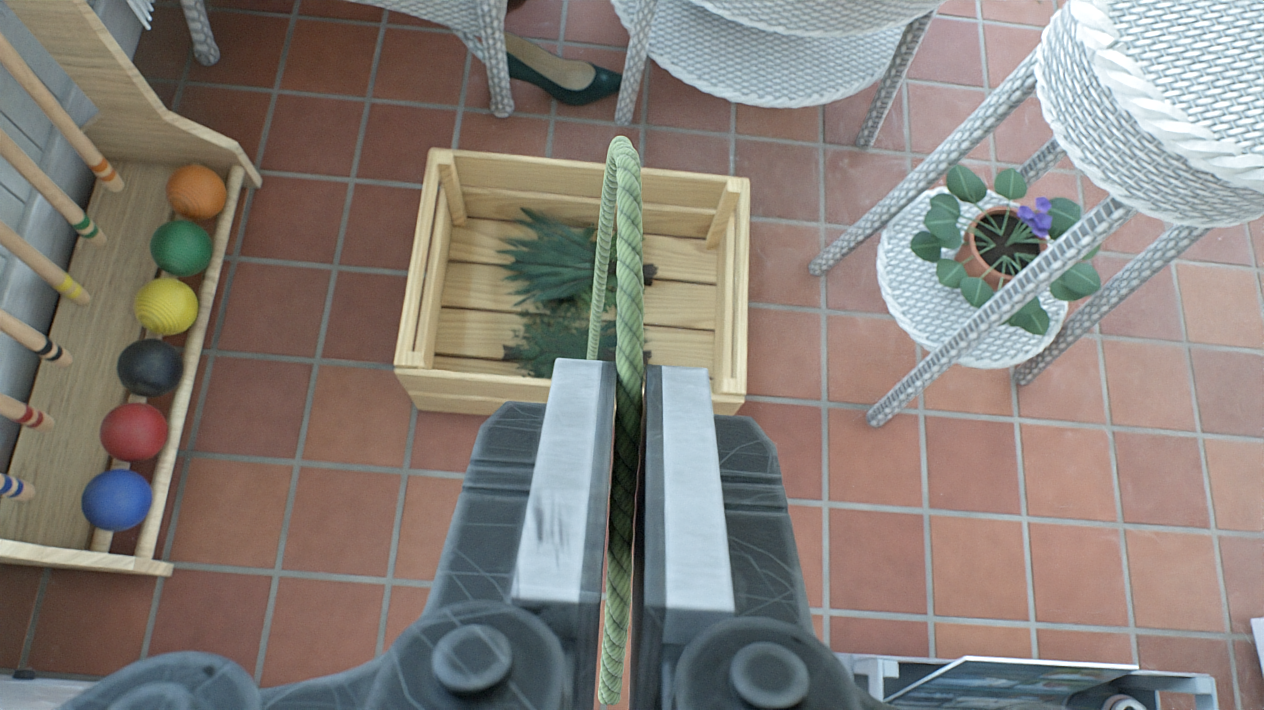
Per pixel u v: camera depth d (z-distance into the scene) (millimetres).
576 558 64
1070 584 1241
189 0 1274
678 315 1319
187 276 1282
